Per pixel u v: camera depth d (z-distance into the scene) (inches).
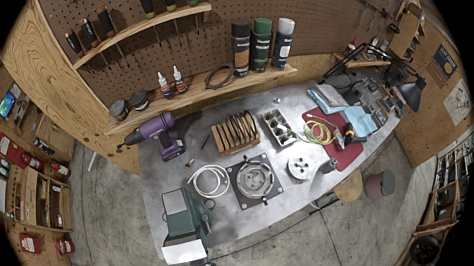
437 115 23.63
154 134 18.48
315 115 28.94
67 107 14.41
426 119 33.67
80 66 10.17
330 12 16.78
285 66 22.98
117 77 15.88
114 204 51.98
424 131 36.66
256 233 47.69
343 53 27.70
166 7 11.53
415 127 44.34
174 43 16.05
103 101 17.44
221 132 24.87
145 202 21.55
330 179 22.36
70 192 51.92
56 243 26.15
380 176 42.63
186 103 19.81
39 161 36.45
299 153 24.29
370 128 26.16
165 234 19.09
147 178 23.66
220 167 24.27
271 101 31.05
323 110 29.10
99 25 8.97
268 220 20.07
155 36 14.07
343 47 25.78
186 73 20.94
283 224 48.61
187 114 30.32
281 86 33.78
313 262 39.07
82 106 16.37
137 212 51.15
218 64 21.75
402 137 57.47
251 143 25.13
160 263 40.98
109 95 17.31
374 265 29.50
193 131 28.01
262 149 25.81
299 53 24.74
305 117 28.72
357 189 30.34
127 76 16.65
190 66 20.16
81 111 16.87
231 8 14.35
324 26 19.66
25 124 26.35
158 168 24.57
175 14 11.09
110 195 53.94
